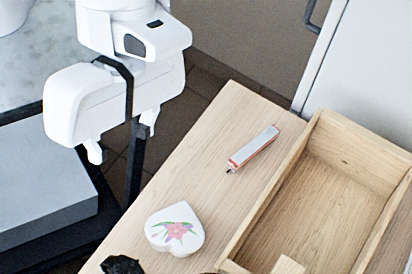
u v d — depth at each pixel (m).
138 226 1.108
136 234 1.100
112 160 2.211
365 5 1.054
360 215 1.155
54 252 1.793
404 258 1.141
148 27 0.799
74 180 1.793
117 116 0.871
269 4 2.090
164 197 1.140
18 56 1.277
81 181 1.794
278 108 1.265
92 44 0.817
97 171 1.931
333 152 1.167
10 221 1.711
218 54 2.360
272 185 1.046
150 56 0.784
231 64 2.361
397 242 1.154
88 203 1.793
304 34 2.100
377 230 1.034
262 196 1.034
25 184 1.769
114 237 1.092
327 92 1.222
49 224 1.781
